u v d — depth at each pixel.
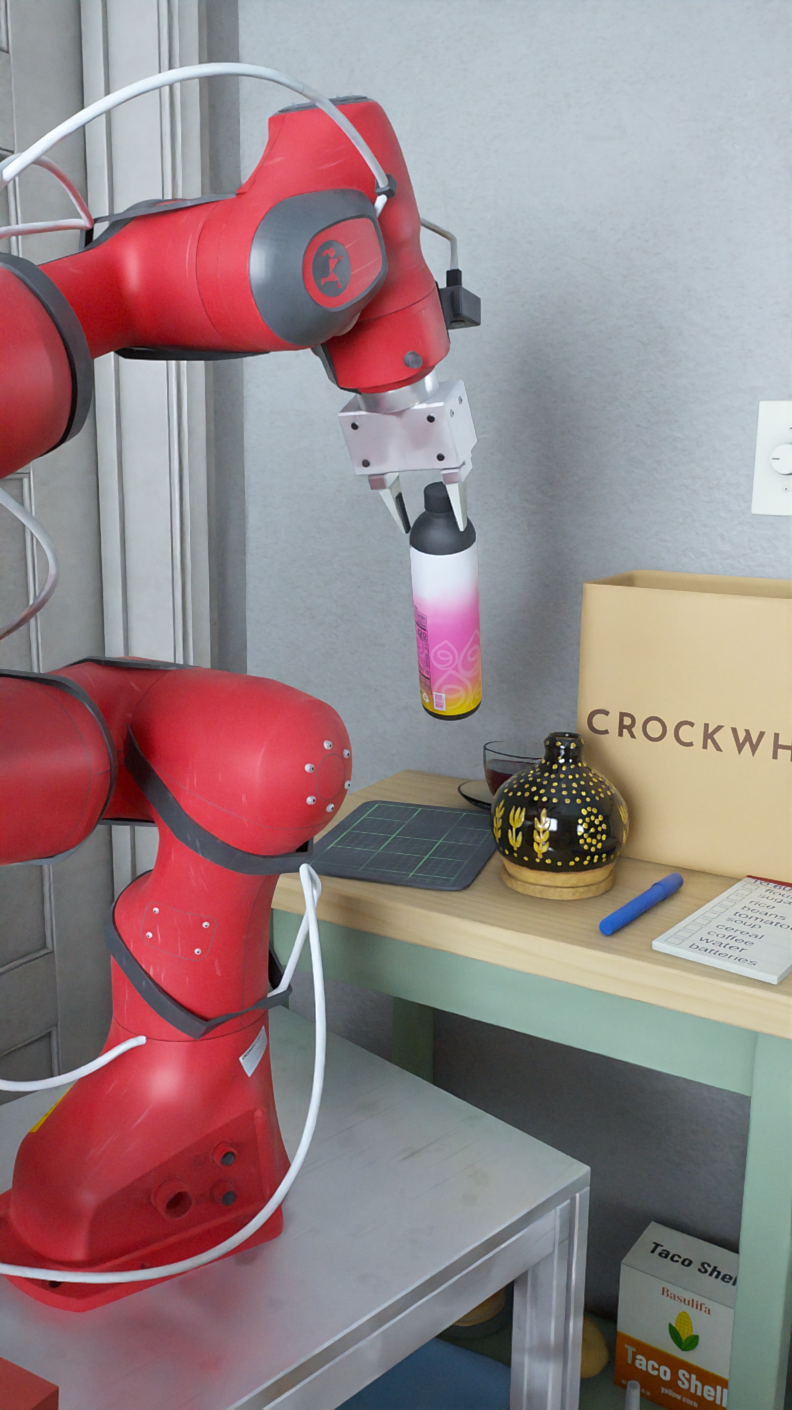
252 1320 0.765
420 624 0.992
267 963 0.871
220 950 0.818
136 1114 0.818
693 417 1.281
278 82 0.639
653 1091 1.443
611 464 1.336
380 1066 1.075
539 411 1.368
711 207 1.235
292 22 1.443
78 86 1.420
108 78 1.412
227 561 1.586
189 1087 0.827
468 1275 0.843
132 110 1.404
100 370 1.483
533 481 1.387
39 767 0.673
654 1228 1.412
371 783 1.576
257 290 0.721
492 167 1.347
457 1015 1.570
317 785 0.757
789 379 1.225
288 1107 1.008
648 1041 1.022
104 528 1.525
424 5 1.355
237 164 1.510
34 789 0.670
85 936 1.599
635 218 1.276
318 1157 0.939
